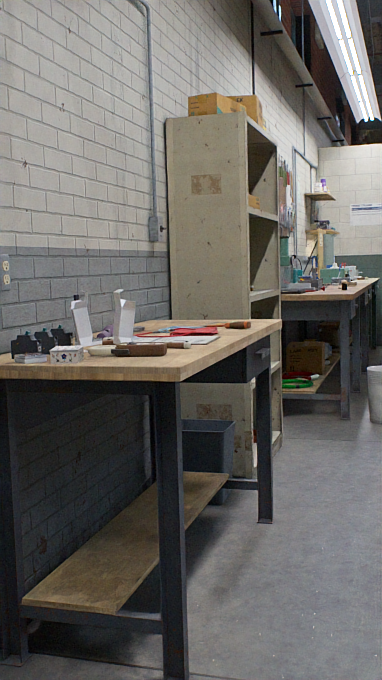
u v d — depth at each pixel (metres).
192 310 3.704
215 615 2.384
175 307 3.726
